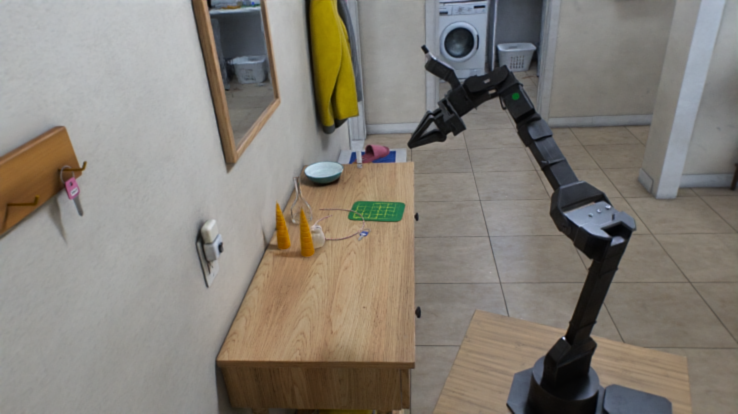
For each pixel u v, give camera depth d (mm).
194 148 1080
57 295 664
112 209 786
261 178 1539
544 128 914
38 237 633
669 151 3157
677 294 2480
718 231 2937
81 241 713
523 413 1036
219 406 1188
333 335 1208
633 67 4258
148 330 884
